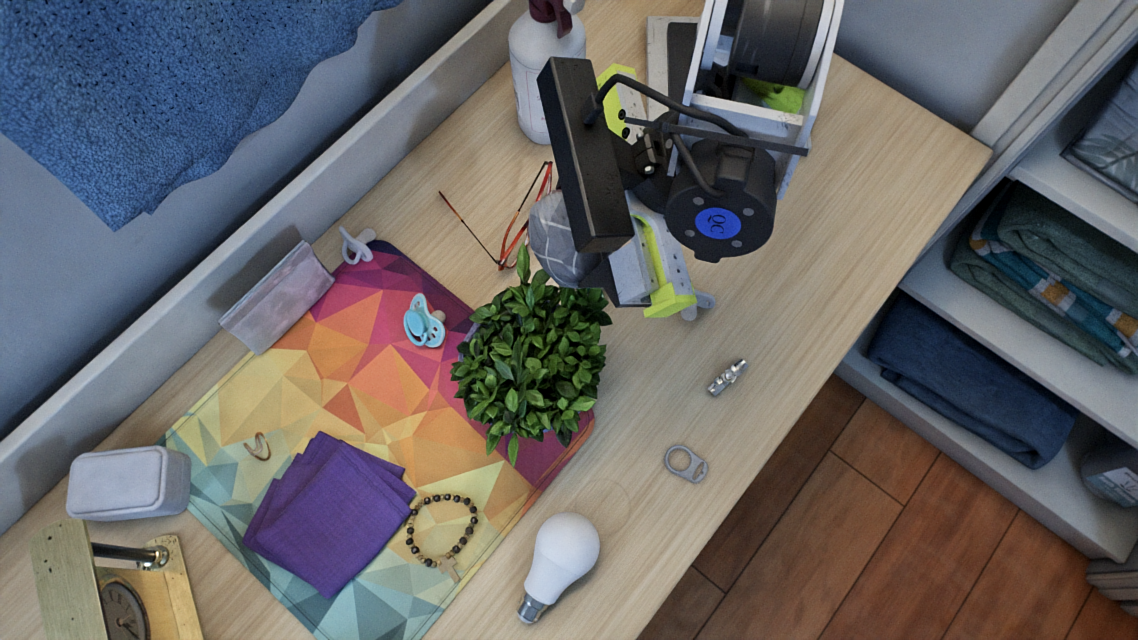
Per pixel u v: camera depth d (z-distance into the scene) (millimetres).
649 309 530
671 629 1540
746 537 1606
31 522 742
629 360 805
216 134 534
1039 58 782
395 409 782
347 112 820
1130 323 1114
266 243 785
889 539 1606
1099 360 1218
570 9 682
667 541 738
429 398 786
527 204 872
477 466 761
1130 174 901
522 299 659
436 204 872
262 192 790
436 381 793
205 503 747
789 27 396
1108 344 1146
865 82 937
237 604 716
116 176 485
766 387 795
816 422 1697
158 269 738
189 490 748
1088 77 765
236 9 496
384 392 788
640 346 811
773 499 1635
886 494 1640
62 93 425
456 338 810
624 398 790
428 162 892
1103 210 918
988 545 1602
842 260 848
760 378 798
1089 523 1503
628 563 730
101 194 488
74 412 711
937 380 1523
